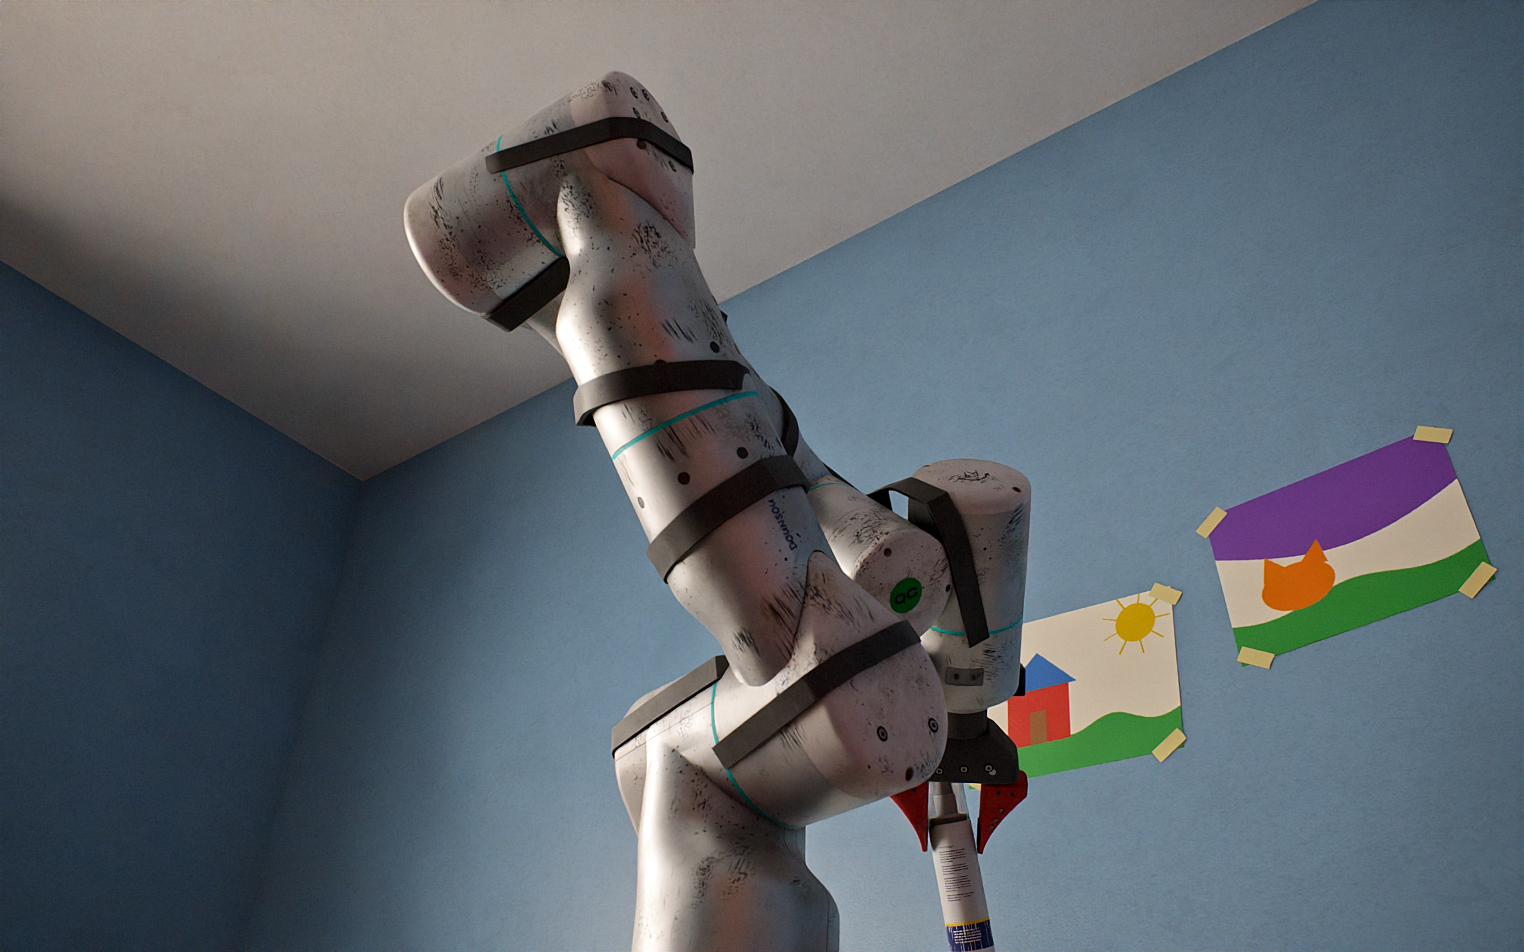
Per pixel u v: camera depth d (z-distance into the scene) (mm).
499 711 2470
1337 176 1935
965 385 2171
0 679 2405
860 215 2500
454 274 981
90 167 2485
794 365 2454
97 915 2395
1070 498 1935
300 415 3015
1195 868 1569
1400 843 1450
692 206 971
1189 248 2033
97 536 2639
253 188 2509
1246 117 2094
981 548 1153
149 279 2703
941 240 2381
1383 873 1445
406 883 2389
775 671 883
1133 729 1700
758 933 833
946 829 1298
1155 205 2117
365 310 2747
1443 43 1938
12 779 2363
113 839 2464
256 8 2212
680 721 931
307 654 2915
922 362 2257
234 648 2786
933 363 2240
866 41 2214
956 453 2110
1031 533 1946
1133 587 1802
